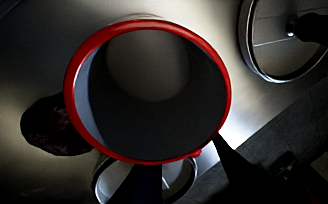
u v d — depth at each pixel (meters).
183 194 0.242
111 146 0.092
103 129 0.095
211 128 0.114
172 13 0.145
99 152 0.187
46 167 0.174
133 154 0.101
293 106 1.612
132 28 0.066
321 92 1.661
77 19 0.125
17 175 0.168
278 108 0.260
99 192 0.191
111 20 0.133
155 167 0.127
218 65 0.087
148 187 0.114
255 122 0.257
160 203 0.125
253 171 0.088
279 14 0.166
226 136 0.249
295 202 0.069
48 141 0.151
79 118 0.076
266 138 1.717
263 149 1.799
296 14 0.172
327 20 0.134
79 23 0.127
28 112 0.136
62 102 0.143
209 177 1.701
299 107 1.654
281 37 0.179
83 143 0.164
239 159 0.098
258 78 0.216
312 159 2.374
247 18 0.151
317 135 2.074
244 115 0.241
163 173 0.220
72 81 0.068
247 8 0.150
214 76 0.110
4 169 0.160
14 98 0.136
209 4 0.152
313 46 0.203
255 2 0.144
